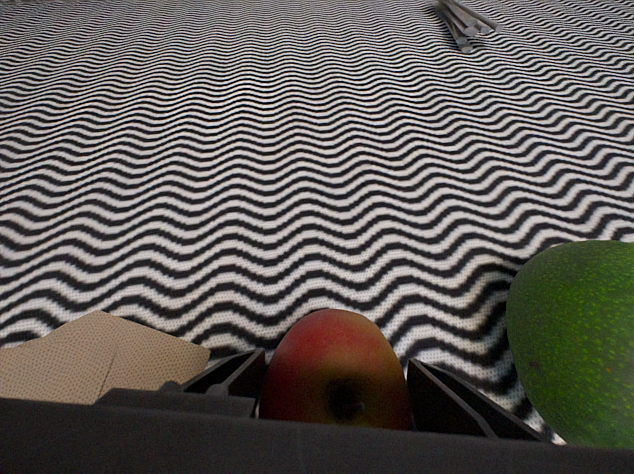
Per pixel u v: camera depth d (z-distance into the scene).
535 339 0.089
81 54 0.310
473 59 0.297
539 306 0.092
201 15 0.393
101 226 0.159
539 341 0.087
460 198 0.171
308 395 0.063
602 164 0.190
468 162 0.192
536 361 0.086
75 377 0.109
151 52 0.313
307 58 0.301
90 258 0.146
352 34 0.344
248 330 0.123
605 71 0.278
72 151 0.202
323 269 0.141
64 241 0.153
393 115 0.230
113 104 0.243
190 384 0.062
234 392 0.058
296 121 0.225
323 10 0.404
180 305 0.130
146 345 0.118
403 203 0.169
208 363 0.114
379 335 0.080
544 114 0.230
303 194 0.174
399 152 0.200
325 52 0.310
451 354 0.116
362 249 0.149
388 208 0.167
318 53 0.309
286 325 0.124
